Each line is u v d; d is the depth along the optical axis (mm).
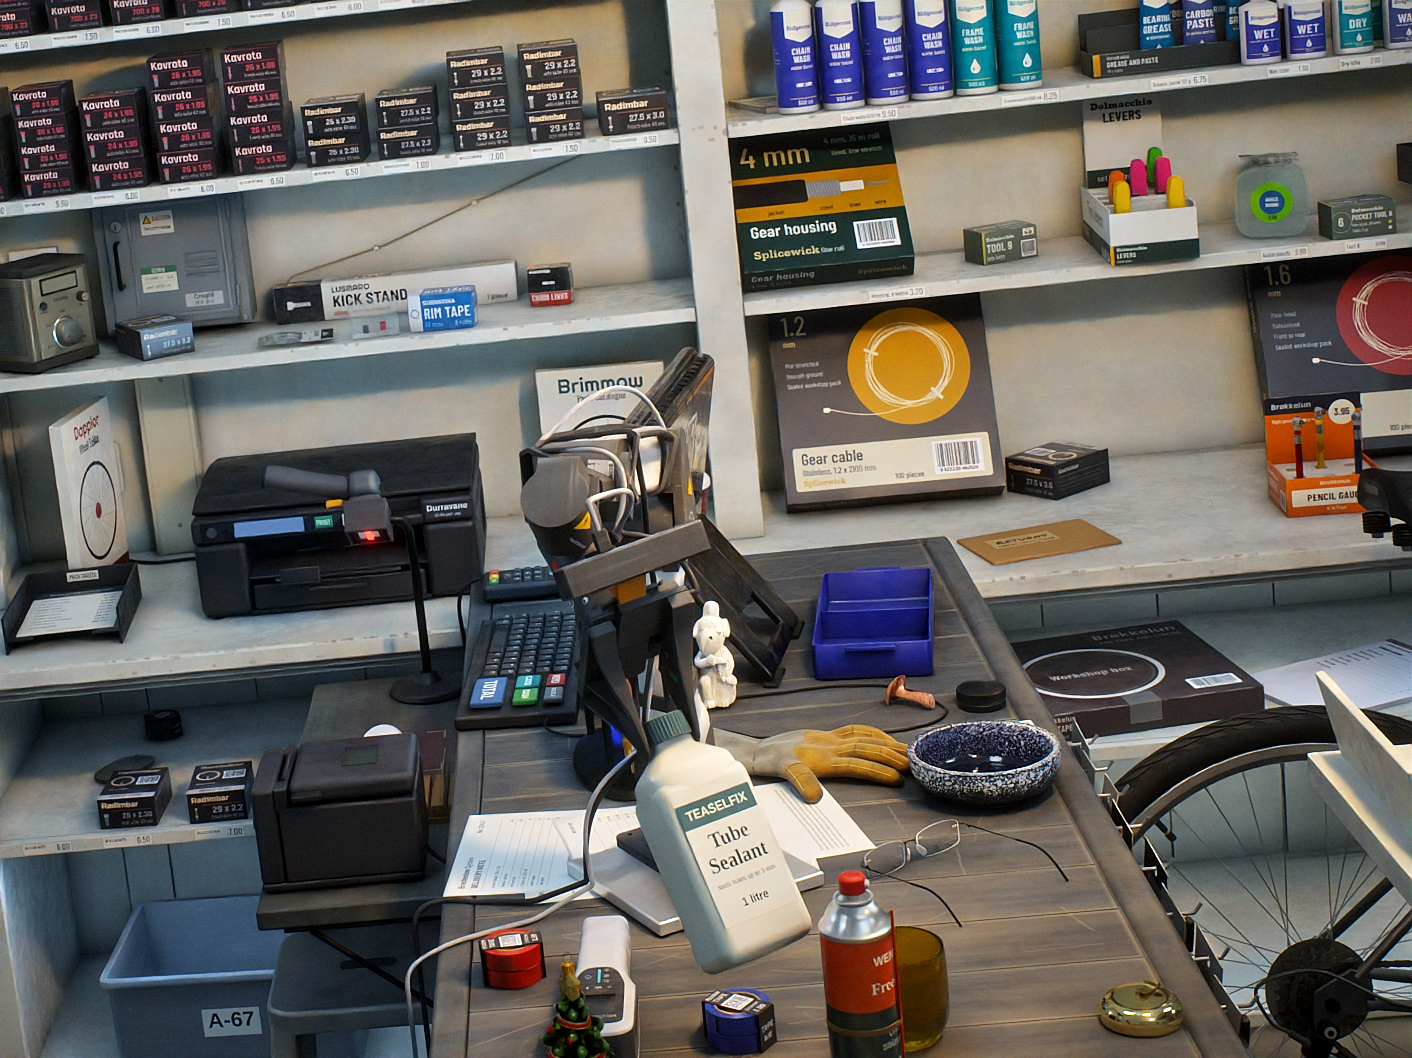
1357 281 3931
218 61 4063
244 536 3751
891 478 3924
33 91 3834
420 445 3949
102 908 4357
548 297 3969
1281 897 4050
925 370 3965
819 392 3978
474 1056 2199
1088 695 3710
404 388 4149
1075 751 2823
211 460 4191
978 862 2471
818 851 2540
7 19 3811
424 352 4135
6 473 4197
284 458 3972
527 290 4105
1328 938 3276
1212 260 3763
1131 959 2233
